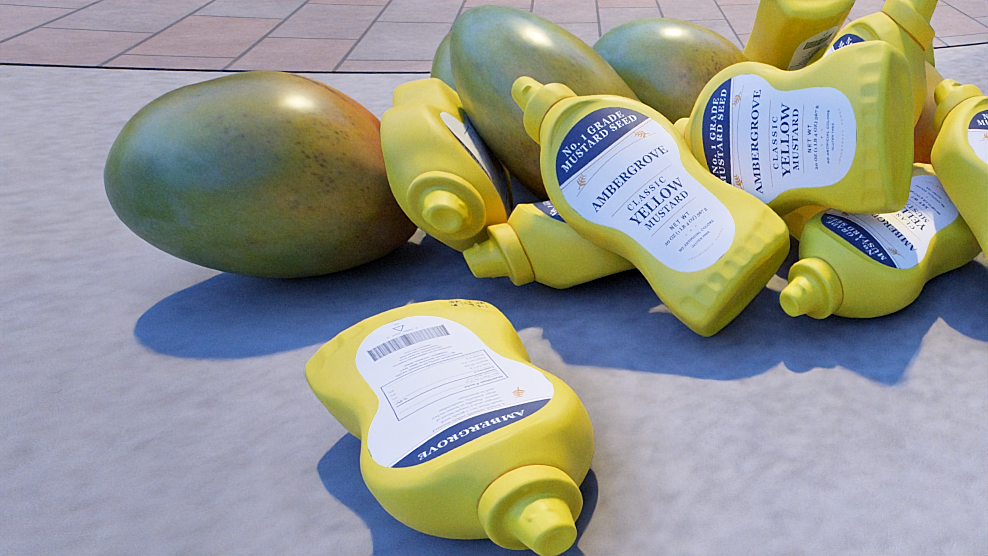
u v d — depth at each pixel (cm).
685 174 43.1
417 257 53.9
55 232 54.5
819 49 65.4
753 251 42.6
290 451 37.8
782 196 45.5
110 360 43.4
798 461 37.4
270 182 43.4
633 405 41.0
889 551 32.8
